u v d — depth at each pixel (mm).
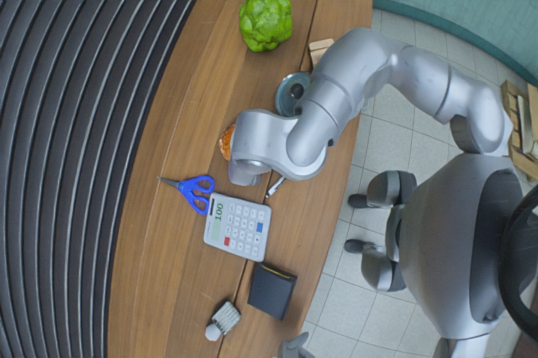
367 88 237
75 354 467
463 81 159
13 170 297
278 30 426
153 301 497
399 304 944
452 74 166
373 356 915
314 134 203
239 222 434
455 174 183
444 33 1099
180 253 493
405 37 1232
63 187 479
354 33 222
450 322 134
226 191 479
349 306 1064
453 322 130
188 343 434
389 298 980
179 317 458
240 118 217
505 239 78
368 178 1186
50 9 304
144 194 580
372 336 958
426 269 205
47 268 411
